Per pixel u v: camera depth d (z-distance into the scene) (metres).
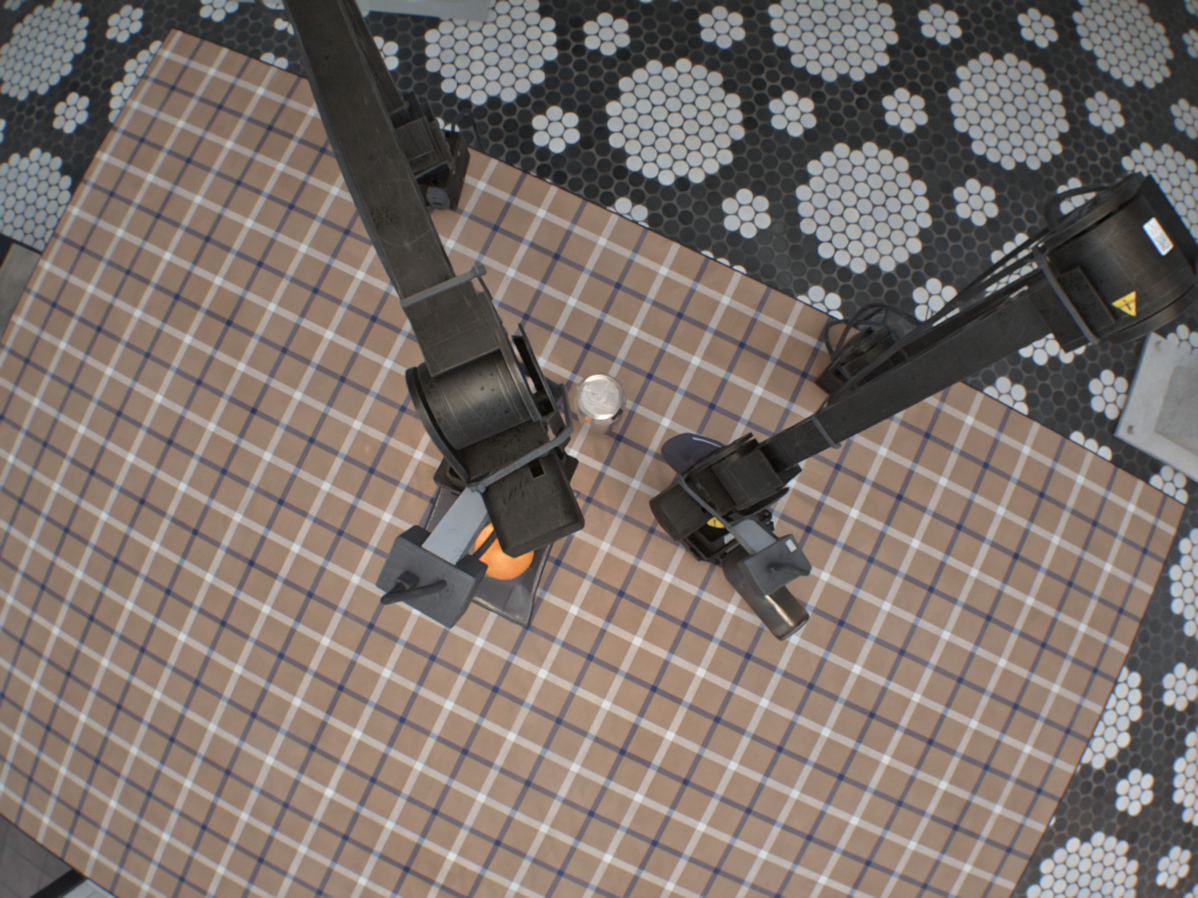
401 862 0.907
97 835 0.910
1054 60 1.752
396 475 0.938
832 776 0.910
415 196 0.394
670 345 0.946
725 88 1.749
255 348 0.950
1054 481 0.932
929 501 0.931
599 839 0.907
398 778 0.914
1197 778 1.632
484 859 0.907
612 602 0.926
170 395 0.947
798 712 0.916
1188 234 0.426
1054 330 0.425
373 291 0.953
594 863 0.905
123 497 0.939
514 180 0.961
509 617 0.900
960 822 0.905
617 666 0.921
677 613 0.925
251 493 0.938
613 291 0.951
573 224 0.957
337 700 0.920
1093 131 1.739
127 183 0.966
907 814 0.906
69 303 0.956
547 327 0.949
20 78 1.773
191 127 0.971
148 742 0.918
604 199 1.733
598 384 0.815
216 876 0.906
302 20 0.397
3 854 1.639
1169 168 1.732
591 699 0.919
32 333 0.954
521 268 0.954
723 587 0.926
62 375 0.950
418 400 0.378
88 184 0.967
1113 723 1.645
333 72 0.396
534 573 0.903
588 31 1.761
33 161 1.755
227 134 0.969
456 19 1.766
